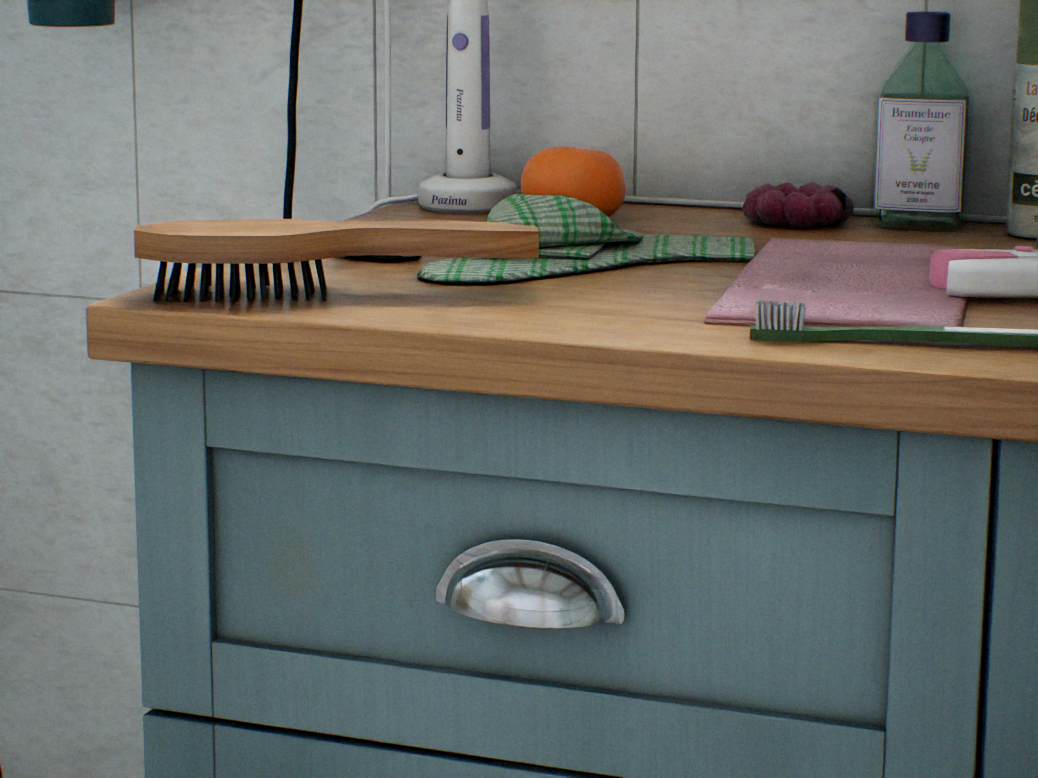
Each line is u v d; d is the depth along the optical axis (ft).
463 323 3.782
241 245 3.920
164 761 4.155
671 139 5.138
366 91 5.376
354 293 4.048
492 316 3.843
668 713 3.780
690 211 5.060
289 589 4.016
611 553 3.783
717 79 5.071
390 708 3.965
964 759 3.614
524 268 4.218
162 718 4.138
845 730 3.675
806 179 5.048
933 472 3.533
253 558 4.028
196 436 3.986
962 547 3.542
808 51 4.986
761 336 3.656
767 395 3.525
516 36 5.216
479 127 5.034
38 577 6.002
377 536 3.931
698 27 5.061
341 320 3.802
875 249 4.459
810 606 3.679
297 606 4.017
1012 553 3.516
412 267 4.319
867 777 3.679
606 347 3.606
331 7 5.362
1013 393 3.390
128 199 5.665
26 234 5.791
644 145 5.164
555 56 5.193
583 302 3.974
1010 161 4.708
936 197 4.759
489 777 3.925
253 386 3.925
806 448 3.598
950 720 3.609
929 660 3.600
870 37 4.932
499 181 5.054
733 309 3.835
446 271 4.172
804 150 5.036
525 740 3.885
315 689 4.010
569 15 5.161
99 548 5.915
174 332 3.874
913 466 3.542
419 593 3.926
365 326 3.754
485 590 3.764
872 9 4.918
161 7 5.519
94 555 5.925
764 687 3.737
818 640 3.686
